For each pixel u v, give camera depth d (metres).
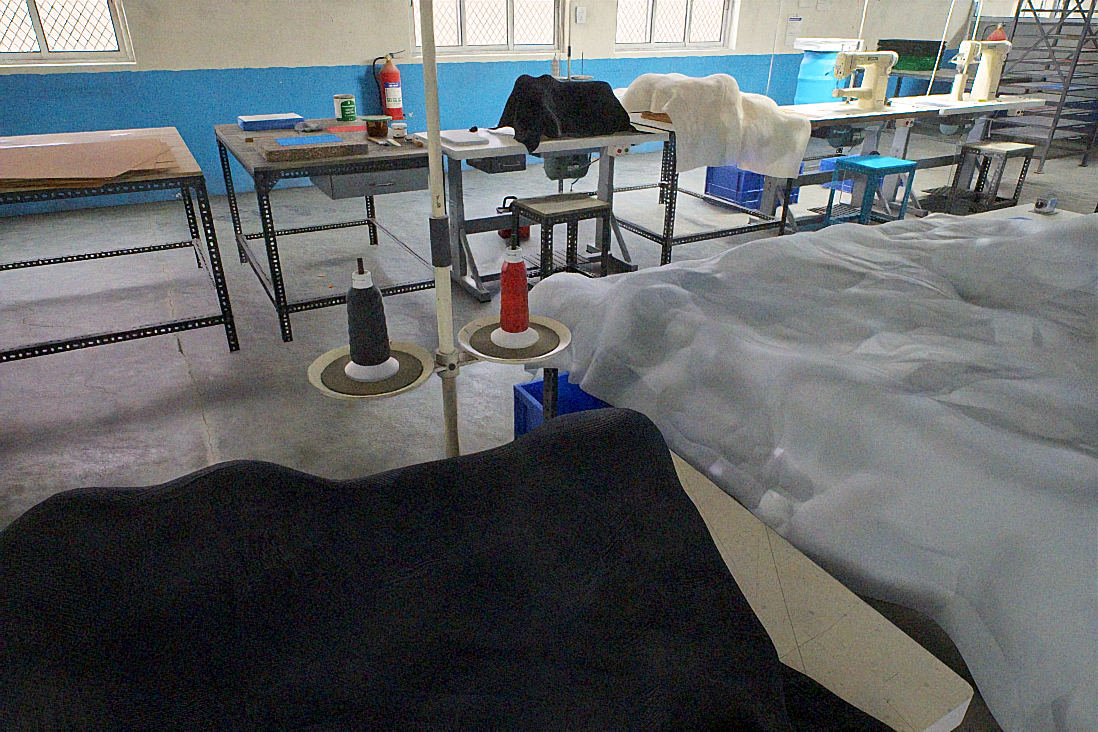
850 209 4.935
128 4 4.745
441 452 2.375
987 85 5.161
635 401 1.256
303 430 2.488
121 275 3.865
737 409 1.085
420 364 0.757
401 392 0.699
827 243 1.417
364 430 2.492
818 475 0.936
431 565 0.566
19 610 0.432
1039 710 0.714
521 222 3.888
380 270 3.985
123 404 2.633
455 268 3.789
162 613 0.460
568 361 1.529
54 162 2.648
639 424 0.664
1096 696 0.663
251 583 0.499
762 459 1.026
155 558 0.467
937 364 0.961
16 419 2.531
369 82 5.697
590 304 1.402
